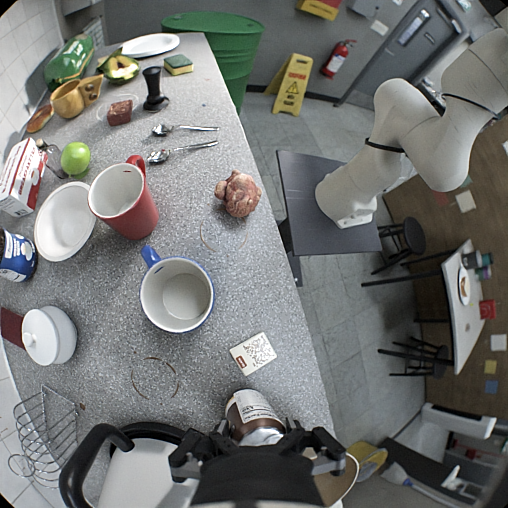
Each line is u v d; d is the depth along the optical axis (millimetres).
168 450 170
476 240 917
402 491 497
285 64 1234
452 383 1096
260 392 255
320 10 707
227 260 305
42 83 218
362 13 680
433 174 246
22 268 171
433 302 1377
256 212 335
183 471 83
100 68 288
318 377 298
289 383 284
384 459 882
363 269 1477
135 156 217
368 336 1361
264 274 315
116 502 57
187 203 308
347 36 1008
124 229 220
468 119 143
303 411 277
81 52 227
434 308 1368
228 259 305
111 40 605
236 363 273
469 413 817
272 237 333
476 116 130
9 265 143
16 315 167
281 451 100
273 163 1474
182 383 245
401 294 1551
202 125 350
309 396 286
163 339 254
